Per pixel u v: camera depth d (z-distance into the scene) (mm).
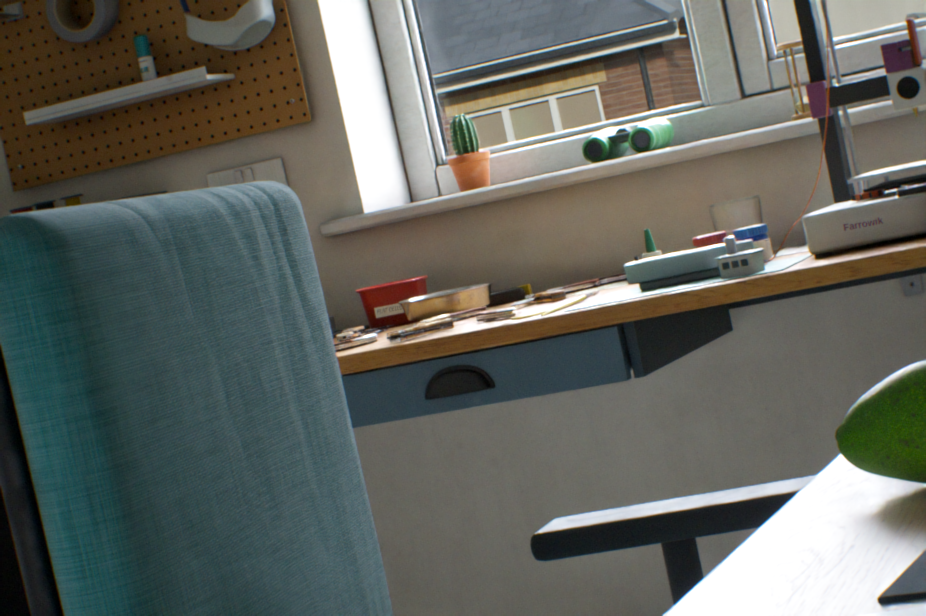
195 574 1319
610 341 2819
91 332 1258
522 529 3563
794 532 1120
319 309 1593
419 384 2920
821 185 3313
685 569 1649
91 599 1248
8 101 3753
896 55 2889
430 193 3754
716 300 2752
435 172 3749
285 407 1492
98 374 1256
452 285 3544
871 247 2840
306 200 3611
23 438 1253
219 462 1377
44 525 1256
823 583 978
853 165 3053
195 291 1392
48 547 1259
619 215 3430
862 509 1145
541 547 1655
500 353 2873
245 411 1429
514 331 2851
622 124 3637
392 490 3633
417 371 2918
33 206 3793
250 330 1460
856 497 1186
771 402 3388
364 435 3636
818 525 1126
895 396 1148
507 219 3495
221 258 1441
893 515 1109
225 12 3587
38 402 1240
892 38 3459
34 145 3747
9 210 3686
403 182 3750
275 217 1548
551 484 3534
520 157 3689
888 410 1148
